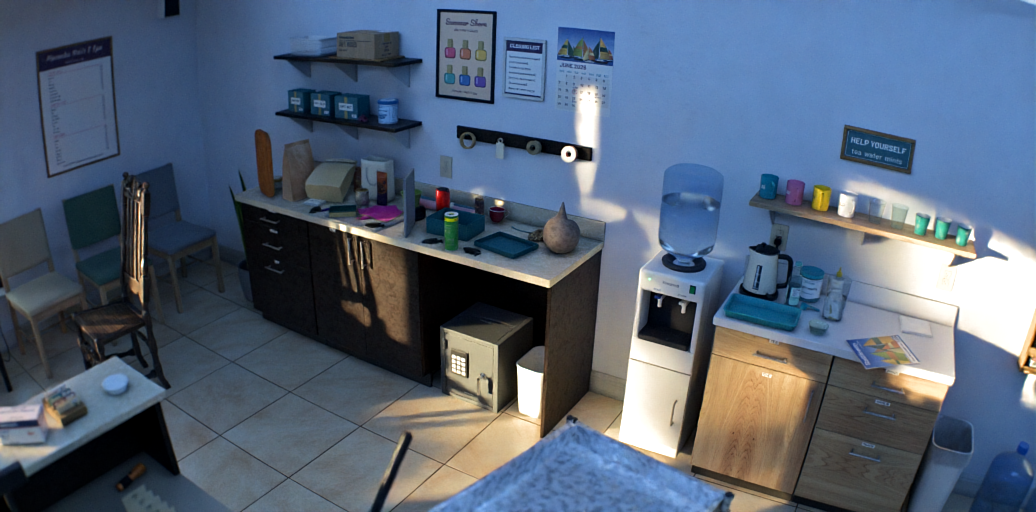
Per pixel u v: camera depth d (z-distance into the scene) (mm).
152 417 1907
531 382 3613
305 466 3209
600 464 2304
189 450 3205
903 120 2693
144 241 3363
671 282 3094
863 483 2782
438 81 3804
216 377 3850
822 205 2859
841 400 2730
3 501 1555
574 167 3578
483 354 3637
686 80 3141
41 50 3616
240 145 4855
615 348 3804
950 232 2725
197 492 1921
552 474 2249
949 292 2802
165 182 4690
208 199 5275
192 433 3337
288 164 3991
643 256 3546
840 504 2869
